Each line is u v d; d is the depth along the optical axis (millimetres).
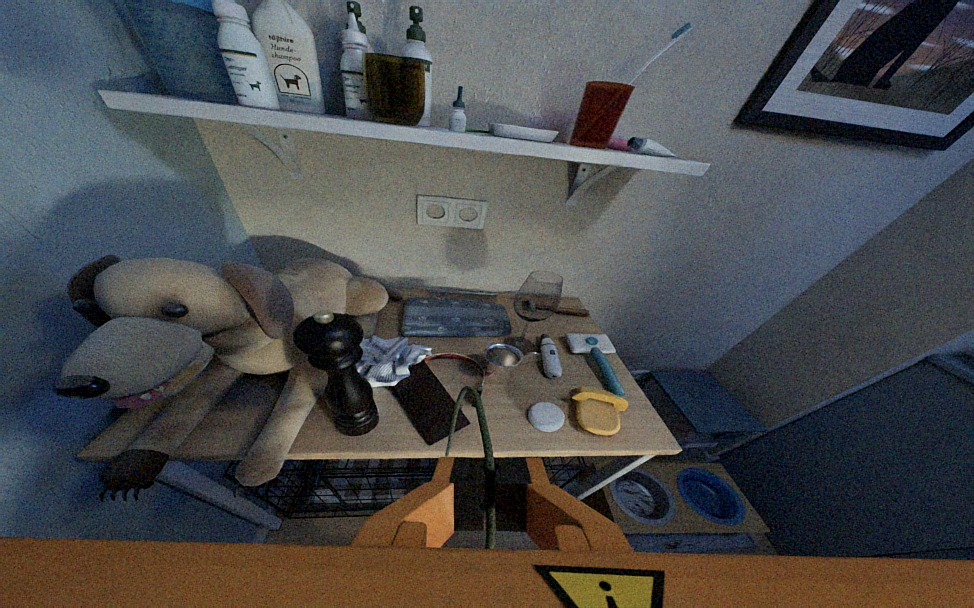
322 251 742
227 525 712
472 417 493
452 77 505
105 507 436
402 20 452
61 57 348
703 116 566
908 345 719
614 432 475
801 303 939
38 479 358
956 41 495
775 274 876
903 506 729
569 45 482
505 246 758
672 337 1079
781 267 857
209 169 573
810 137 603
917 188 698
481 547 904
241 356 430
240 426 436
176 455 394
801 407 917
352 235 713
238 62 361
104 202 403
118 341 250
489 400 527
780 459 992
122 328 258
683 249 793
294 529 893
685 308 967
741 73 521
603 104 544
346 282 622
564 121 561
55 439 372
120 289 263
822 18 459
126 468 335
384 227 702
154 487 512
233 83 379
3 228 313
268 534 876
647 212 708
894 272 751
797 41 478
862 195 704
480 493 83
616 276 851
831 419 874
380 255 759
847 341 826
